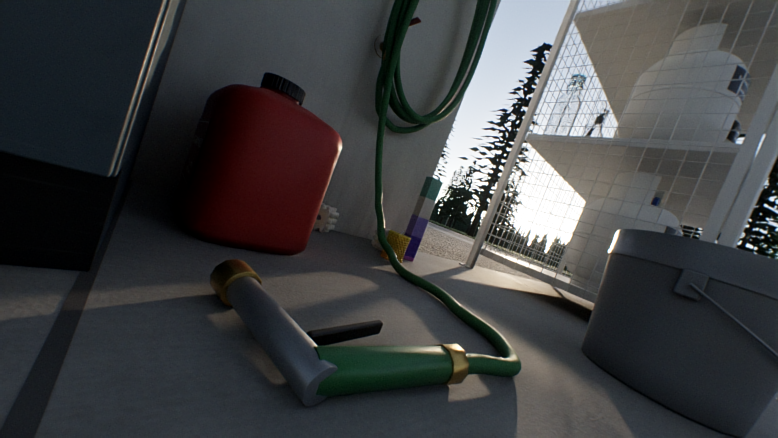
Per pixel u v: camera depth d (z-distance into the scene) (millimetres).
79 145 165
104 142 171
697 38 996
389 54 758
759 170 747
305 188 446
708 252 416
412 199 1061
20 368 141
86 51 157
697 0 978
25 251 211
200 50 587
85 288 214
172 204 516
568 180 1602
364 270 562
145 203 464
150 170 591
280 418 167
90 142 168
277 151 405
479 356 295
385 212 1000
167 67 564
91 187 222
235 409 162
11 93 146
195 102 605
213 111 415
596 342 525
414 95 938
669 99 961
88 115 164
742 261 395
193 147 480
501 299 804
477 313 561
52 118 157
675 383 424
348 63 778
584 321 978
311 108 752
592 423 300
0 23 139
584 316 1104
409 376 223
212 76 610
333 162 474
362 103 835
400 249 748
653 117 986
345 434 173
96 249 239
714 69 914
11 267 207
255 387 183
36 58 148
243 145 382
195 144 470
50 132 157
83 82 160
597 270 1005
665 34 1143
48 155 159
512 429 239
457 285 766
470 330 446
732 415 405
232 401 167
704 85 919
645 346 452
